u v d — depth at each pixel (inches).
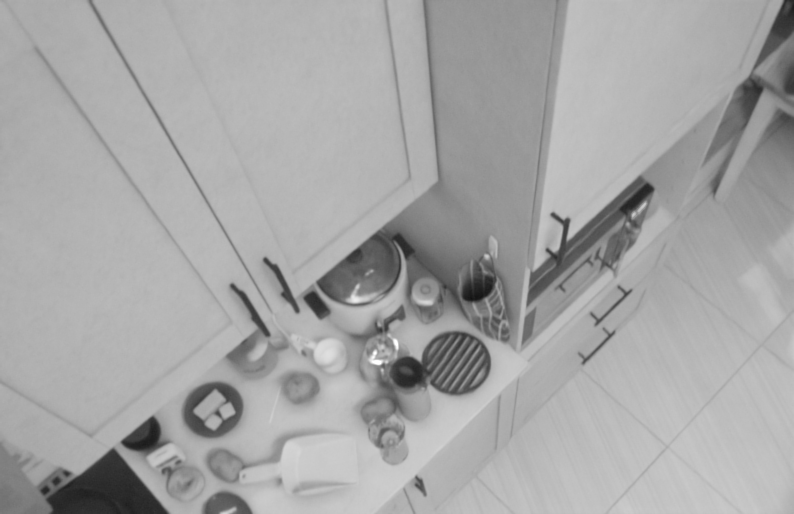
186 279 47.17
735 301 120.65
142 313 46.25
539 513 107.42
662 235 90.56
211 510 70.20
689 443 111.67
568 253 75.80
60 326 41.82
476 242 65.60
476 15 42.67
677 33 50.31
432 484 88.94
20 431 44.79
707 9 51.38
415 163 57.57
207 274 47.89
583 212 60.42
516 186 53.11
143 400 52.09
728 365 116.48
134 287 44.14
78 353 44.41
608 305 94.36
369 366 73.20
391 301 72.83
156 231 42.36
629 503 108.16
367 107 48.98
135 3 31.83
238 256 49.74
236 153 42.88
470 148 54.34
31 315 39.71
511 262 62.93
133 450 71.52
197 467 72.29
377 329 75.34
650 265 96.94
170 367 52.35
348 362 76.63
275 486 71.74
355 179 53.58
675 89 57.68
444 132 55.67
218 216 44.91
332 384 75.71
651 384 115.08
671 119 62.01
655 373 115.77
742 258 123.64
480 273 68.53
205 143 40.18
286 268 54.17
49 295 39.70
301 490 71.44
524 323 76.64
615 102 50.45
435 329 78.18
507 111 47.21
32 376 42.85
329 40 42.28
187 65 35.93
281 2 37.96
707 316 119.56
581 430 112.14
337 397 75.20
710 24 53.77
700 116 66.60
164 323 48.53
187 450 72.90
